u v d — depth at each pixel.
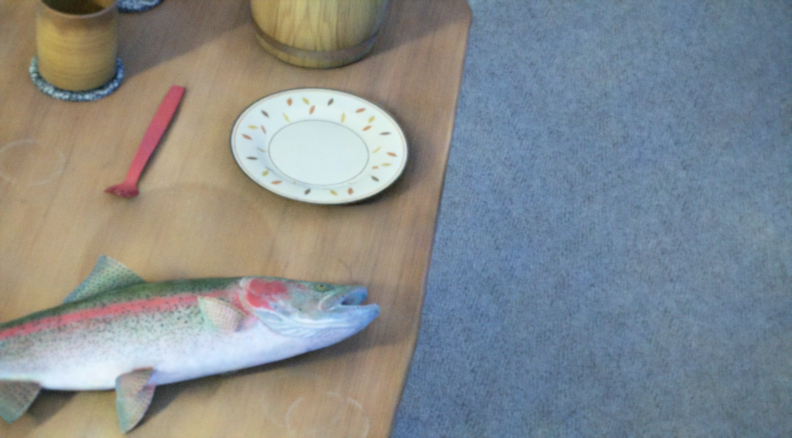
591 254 2.796
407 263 2.119
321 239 2.132
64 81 2.235
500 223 2.822
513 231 2.813
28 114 2.222
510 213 2.837
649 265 2.792
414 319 2.066
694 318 2.731
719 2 3.202
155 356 1.936
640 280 2.771
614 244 2.814
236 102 2.265
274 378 1.996
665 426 2.597
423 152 2.237
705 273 2.791
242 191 2.170
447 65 2.340
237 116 2.250
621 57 3.090
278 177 2.168
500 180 2.881
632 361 2.668
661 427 2.596
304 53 2.295
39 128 2.208
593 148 2.944
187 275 2.080
